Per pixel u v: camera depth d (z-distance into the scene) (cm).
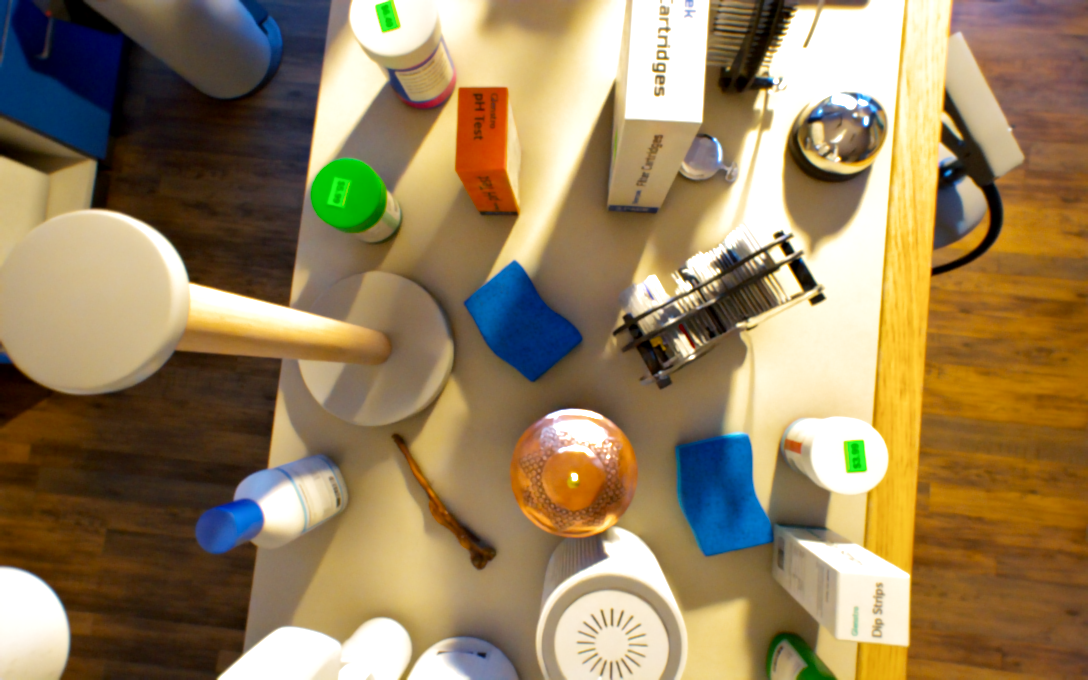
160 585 140.0
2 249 126.5
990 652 132.4
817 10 40.6
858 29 51.2
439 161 51.7
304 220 51.8
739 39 46.1
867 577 36.5
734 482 46.3
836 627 36.5
